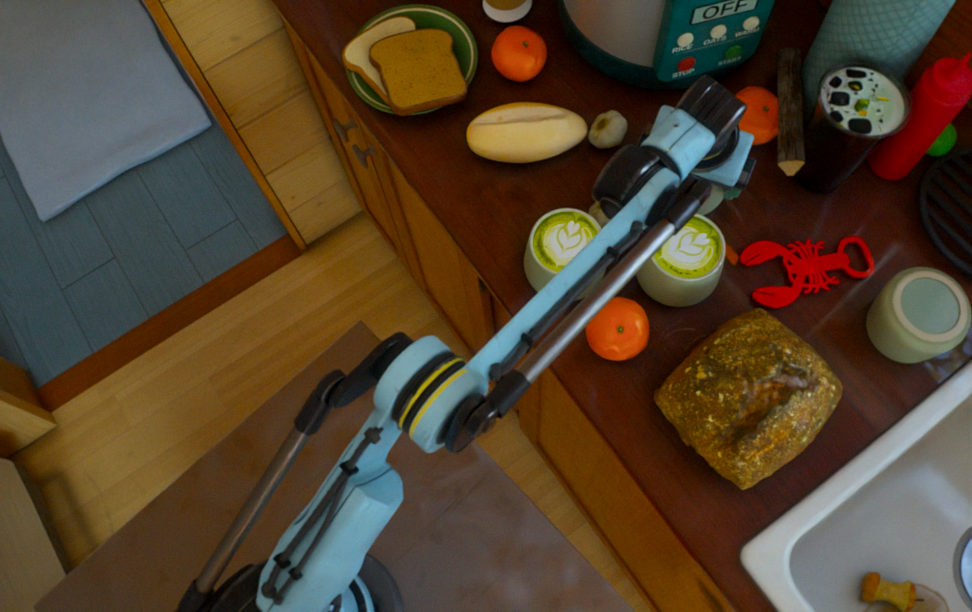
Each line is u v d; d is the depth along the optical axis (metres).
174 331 1.918
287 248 1.979
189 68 1.325
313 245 1.985
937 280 0.827
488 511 0.884
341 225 2.002
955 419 1.020
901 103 0.822
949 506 0.986
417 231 1.415
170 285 1.961
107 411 1.855
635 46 0.930
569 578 0.854
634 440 0.850
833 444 0.837
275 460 0.592
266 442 0.927
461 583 0.858
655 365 0.879
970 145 0.939
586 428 1.111
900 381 0.858
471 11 1.074
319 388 0.565
